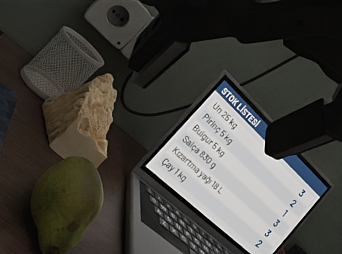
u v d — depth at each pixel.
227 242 0.664
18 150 0.416
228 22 0.127
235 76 0.758
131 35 0.648
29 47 0.675
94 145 0.476
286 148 0.191
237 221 0.662
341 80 0.145
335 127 0.173
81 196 0.322
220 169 0.635
